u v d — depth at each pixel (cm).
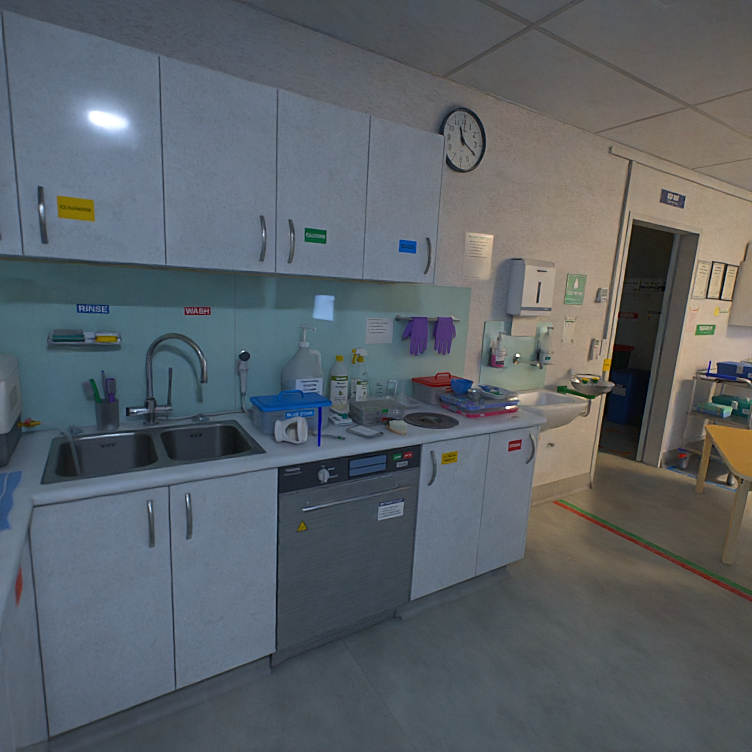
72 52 122.4
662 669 183.3
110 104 128.8
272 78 181.4
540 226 275.3
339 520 169.1
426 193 188.7
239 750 142.6
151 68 132.1
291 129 155.8
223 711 155.2
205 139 142.8
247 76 176.6
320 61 189.8
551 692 169.8
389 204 180.8
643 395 556.1
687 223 359.5
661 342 400.3
